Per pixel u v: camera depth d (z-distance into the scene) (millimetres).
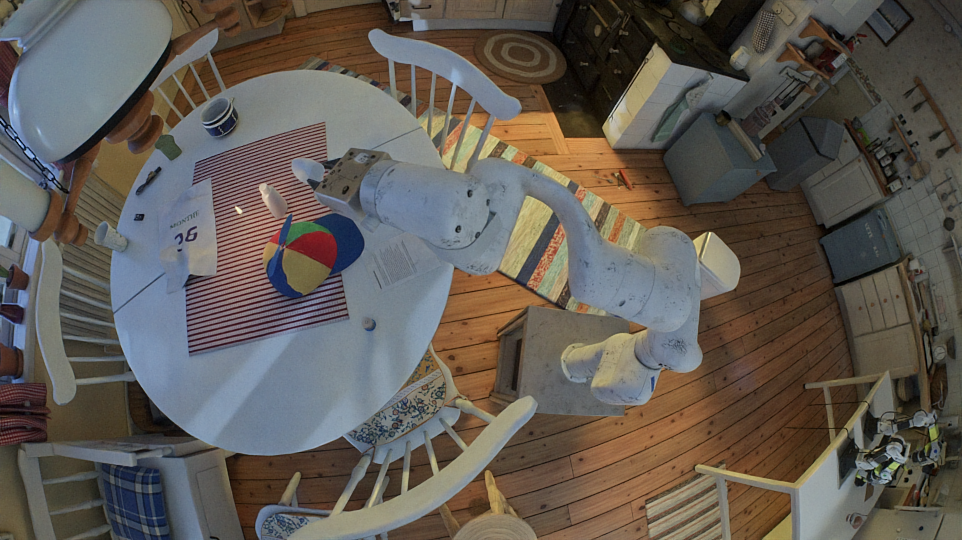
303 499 1178
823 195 2135
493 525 899
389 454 899
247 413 657
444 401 1025
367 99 1004
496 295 1627
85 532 413
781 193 2300
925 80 880
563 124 2063
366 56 2073
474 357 1517
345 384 724
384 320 787
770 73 1369
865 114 1634
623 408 967
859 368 1724
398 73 2041
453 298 1594
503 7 2123
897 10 839
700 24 1526
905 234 1468
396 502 561
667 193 2012
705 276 1442
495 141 1926
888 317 1456
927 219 1210
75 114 170
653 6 1503
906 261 1337
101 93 188
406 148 955
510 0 2064
